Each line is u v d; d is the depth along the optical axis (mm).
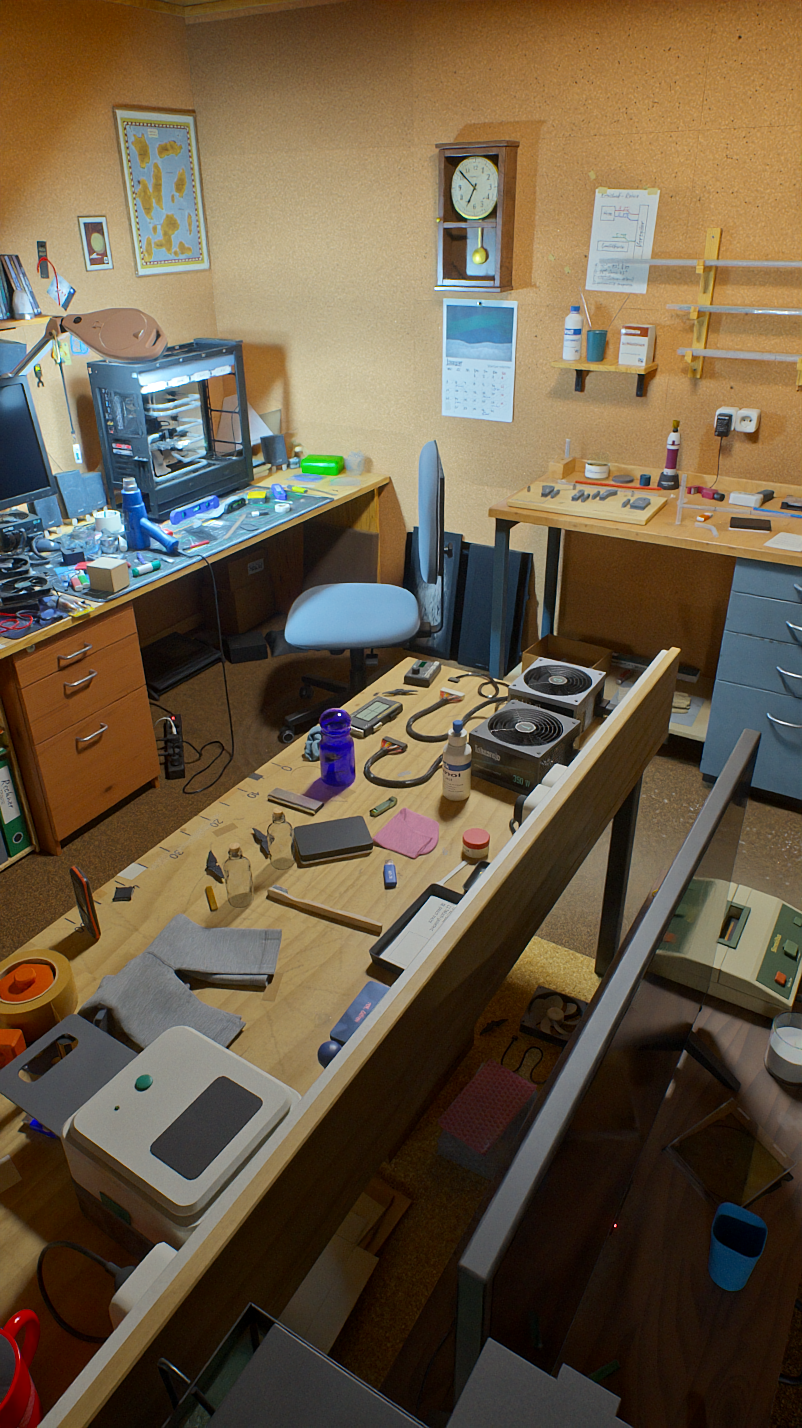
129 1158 834
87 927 1273
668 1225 1279
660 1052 1199
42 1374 801
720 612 3326
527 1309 817
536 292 3186
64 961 1164
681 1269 1227
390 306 3500
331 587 3439
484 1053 1873
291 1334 625
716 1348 1142
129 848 2827
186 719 3529
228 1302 768
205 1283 726
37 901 2618
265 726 3471
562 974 2059
